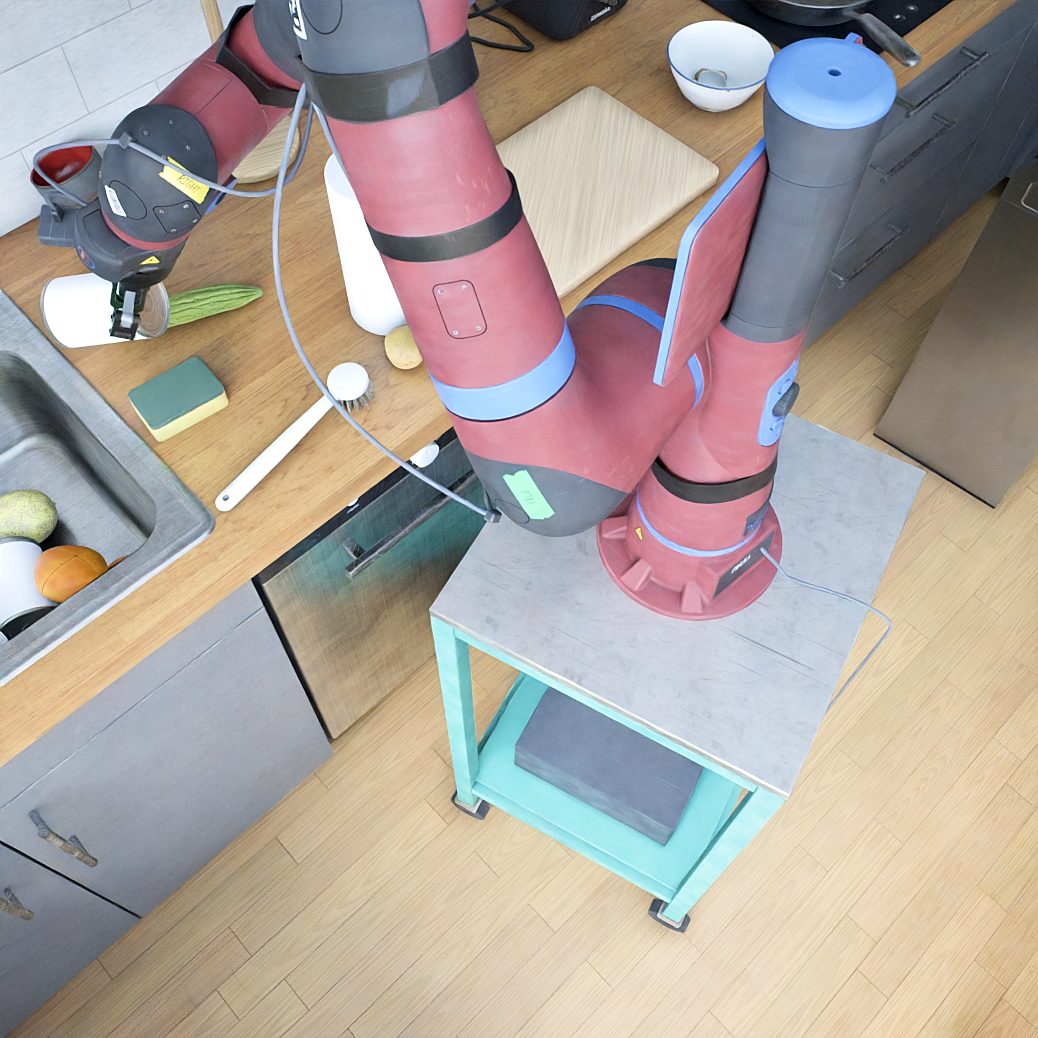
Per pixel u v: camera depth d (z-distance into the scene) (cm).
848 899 181.8
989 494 221.0
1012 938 179.0
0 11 117.5
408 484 137.9
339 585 142.7
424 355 72.0
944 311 195.9
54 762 118.5
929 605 211.1
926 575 214.6
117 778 131.7
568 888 181.9
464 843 185.5
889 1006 173.3
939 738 196.9
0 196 132.2
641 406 82.3
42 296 115.5
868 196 194.5
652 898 181.3
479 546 117.0
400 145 58.9
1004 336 190.8
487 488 82.0
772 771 104.5
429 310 67.2
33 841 126.7
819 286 78.8
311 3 55.2
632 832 165.4
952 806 190.4
